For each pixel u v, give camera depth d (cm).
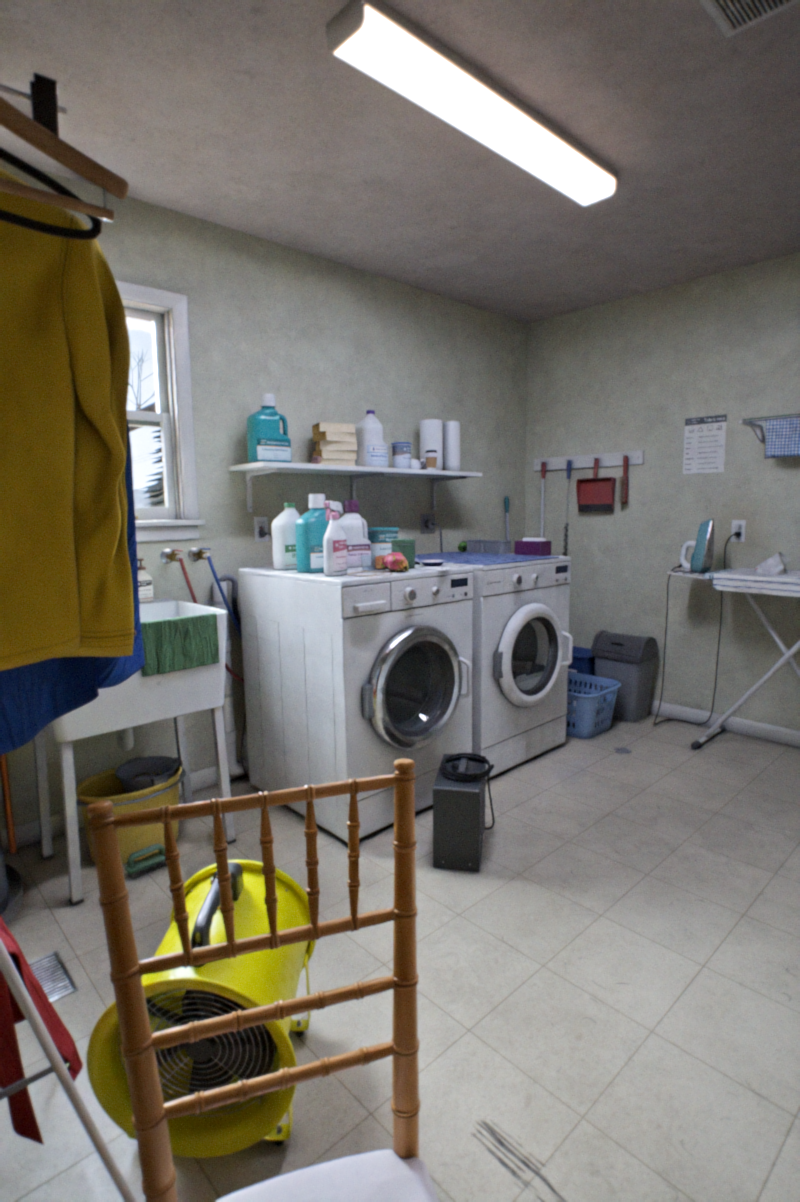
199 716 273.6
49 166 209.9
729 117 188.2
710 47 158.6
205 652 211.1
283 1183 69.9
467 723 264.1
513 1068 133.7
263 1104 111.8
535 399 406.3
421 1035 143.0
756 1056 134.7
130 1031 63.6
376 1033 143.7
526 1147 116.3
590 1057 136.0
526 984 158.3
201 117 186.2
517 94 178.0
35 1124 88.0
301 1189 69.1
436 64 158.0
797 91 175.5
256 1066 115.6
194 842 230.5
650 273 317.3
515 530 417.2
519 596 280.7
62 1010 150.7
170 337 250.7
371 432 299.7
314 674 228.8
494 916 185.8
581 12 147.3
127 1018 63.7
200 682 212.9
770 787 268.0
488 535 398.2
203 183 224.5
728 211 249.8
